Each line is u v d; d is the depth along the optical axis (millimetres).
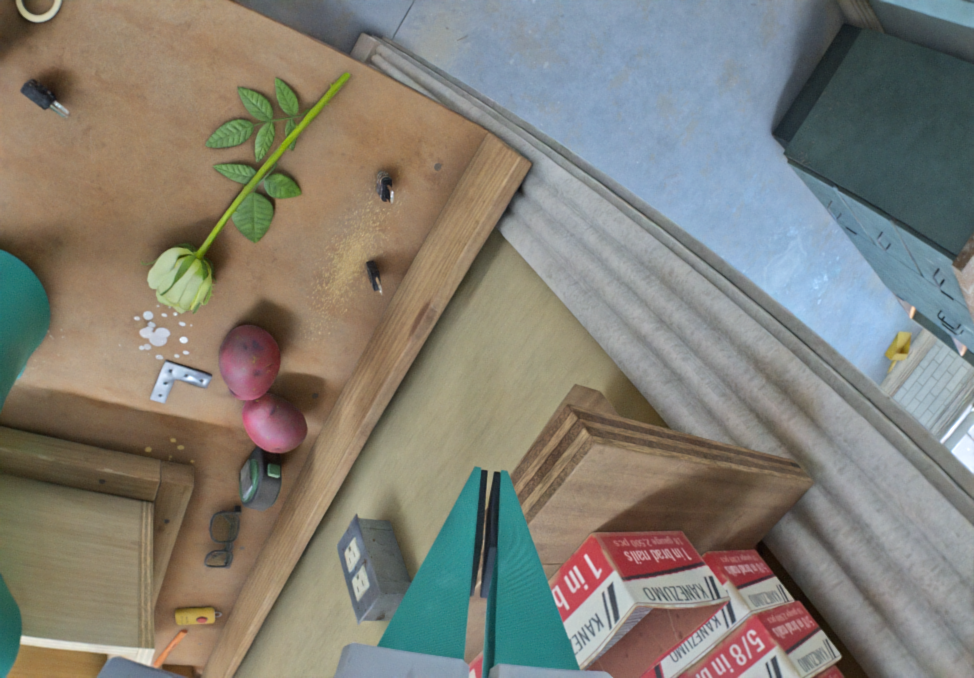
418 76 900
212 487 748
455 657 96
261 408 643
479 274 640
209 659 994
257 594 834
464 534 131
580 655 189
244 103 489
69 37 390
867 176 1600
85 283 521
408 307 647
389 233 636
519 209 579
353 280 653
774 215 2202
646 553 205
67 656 759
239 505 787
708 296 380
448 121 585
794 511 299
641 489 197
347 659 88
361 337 703
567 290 494
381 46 1128
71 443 611
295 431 665
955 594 214
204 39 444
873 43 1634
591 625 189
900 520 249
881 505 259
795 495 277
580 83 1555
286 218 578
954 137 1374
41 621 460
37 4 361
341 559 639
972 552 212
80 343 554
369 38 1183
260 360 592
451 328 658
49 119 420
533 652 99
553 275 513
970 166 1325
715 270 431
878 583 246
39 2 361
